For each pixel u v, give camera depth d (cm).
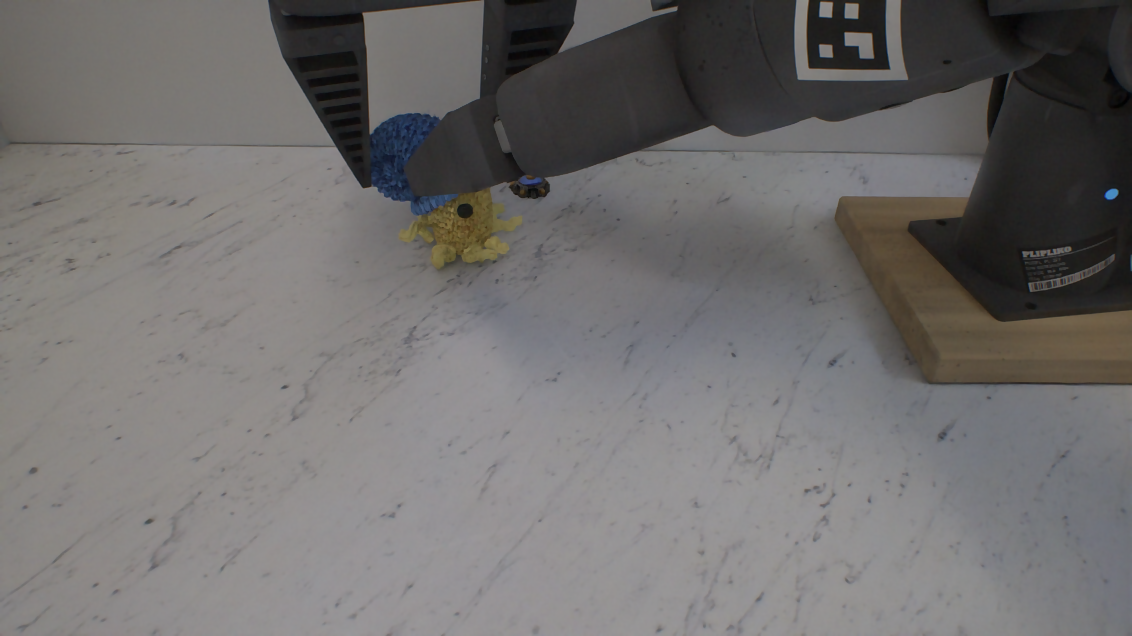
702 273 39.7
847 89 20.7
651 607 24.8
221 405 31.5
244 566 25.7
